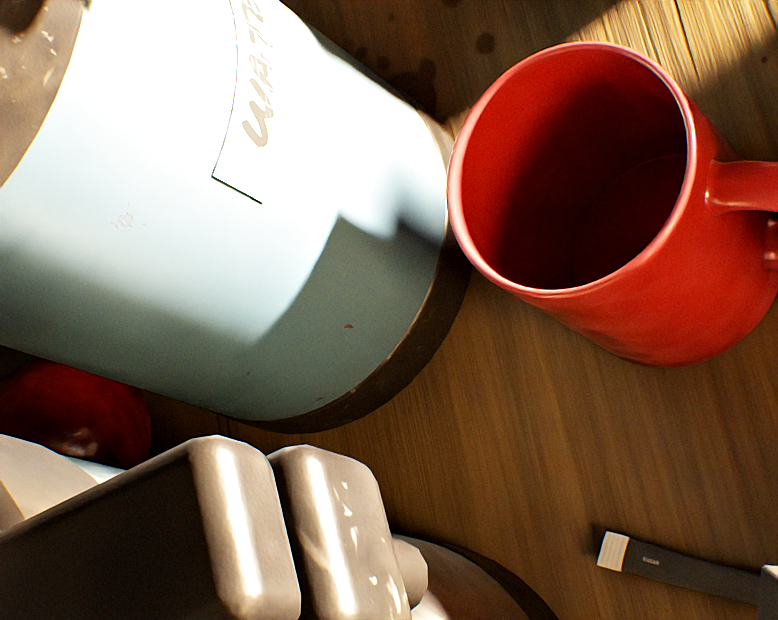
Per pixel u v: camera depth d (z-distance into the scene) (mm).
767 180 402
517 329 527
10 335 430
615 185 518
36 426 542
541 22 557
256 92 427
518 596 476
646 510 484
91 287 411
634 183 514
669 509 480
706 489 475
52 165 370
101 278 409
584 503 496
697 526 473
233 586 218
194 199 413
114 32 374
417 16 589
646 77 435
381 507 262
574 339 514
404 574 270
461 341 538
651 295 422
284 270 457
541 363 519
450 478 526
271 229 444
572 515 497
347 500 251
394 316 513
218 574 219
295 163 446
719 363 484
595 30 543
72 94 366
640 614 475
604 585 485
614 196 516
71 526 237
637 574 474
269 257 449
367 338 509
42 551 239
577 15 549
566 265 514
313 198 456
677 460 483
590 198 518
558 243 509
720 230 425
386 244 495
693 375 487
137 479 233
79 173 378
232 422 585
